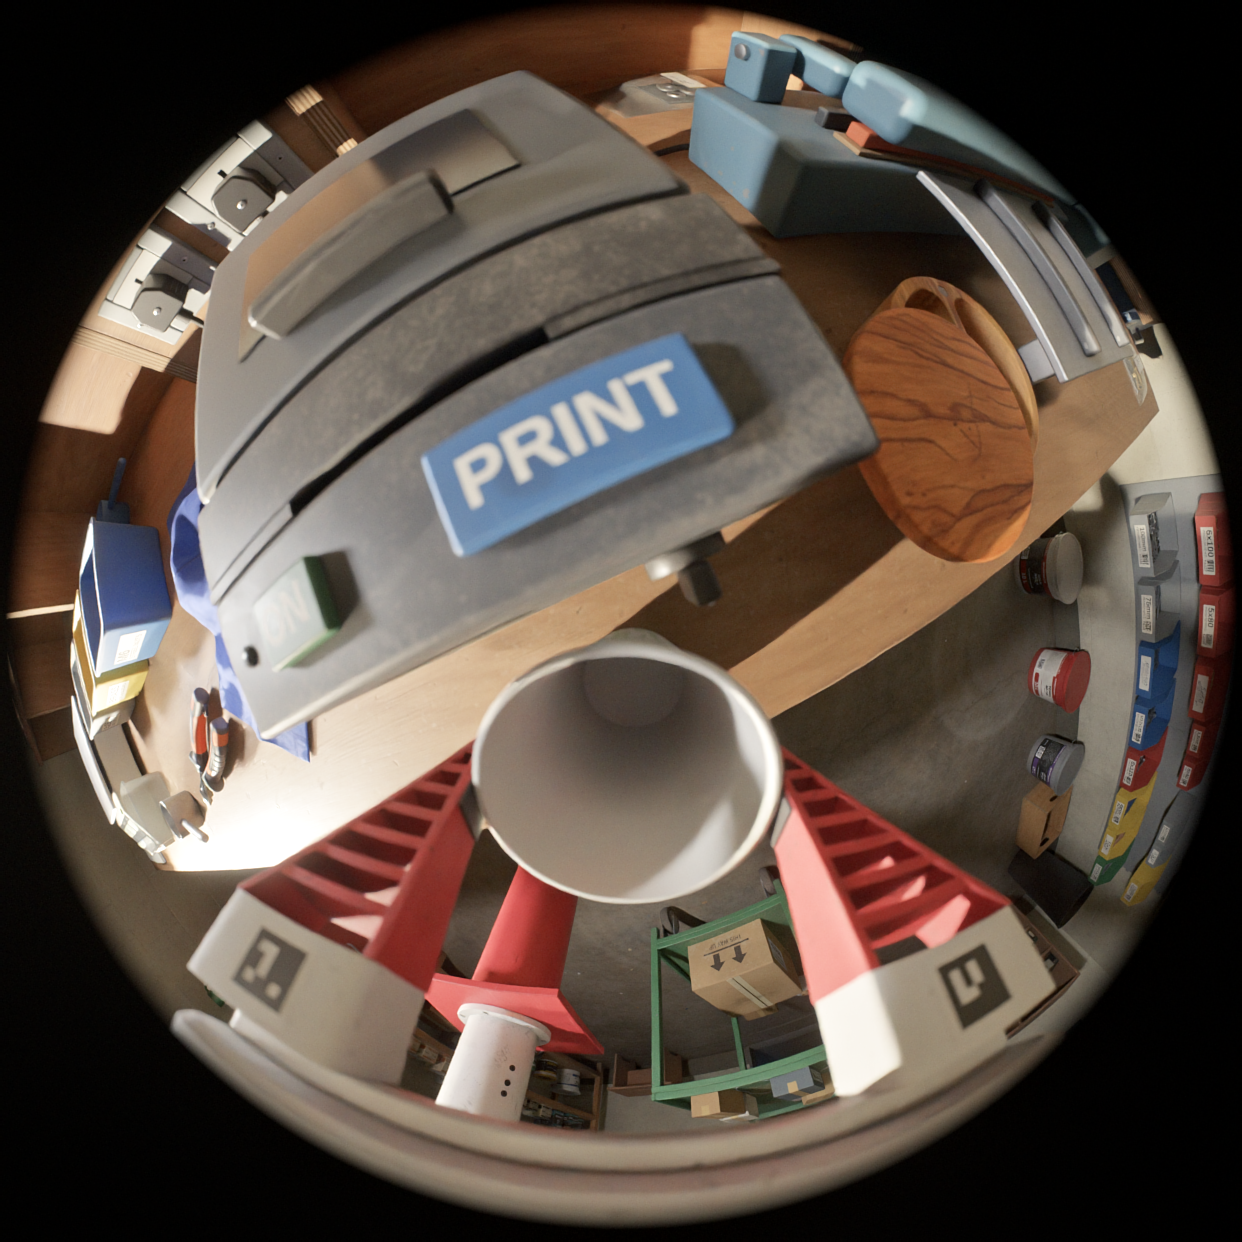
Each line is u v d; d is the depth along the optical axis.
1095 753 0.758
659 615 0.187
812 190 0.100
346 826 0.061
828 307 0.159
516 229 0.051
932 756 1.100
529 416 0.052
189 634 0.213
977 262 0.133
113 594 0.135
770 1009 0.921
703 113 0.088
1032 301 0.074
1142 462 0.337
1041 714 1.049
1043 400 0.148
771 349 0.052
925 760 1.104
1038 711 1.048
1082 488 0.153
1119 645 0.613
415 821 0.071
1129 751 0.461
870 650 0.183
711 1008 1.344
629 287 0.052
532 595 0.060
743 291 0.050
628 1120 1.015
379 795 0.212
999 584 1.004
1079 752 0.820
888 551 0.176
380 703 0.202
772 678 0.188
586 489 0.054
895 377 0.104
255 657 0.065
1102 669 0.720
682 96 0.119
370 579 0.060
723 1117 0.356
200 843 0.266
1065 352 0.076
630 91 0.124
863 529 0.175
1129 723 0.550
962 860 1.160
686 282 0.051
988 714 1.067
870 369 0.105
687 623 0.187
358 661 0.062
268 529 0.060
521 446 0.052
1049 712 1.044
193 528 0.171
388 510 0.059
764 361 0.052
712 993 0.808
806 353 0.051
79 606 0.125
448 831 0.070
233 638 0.065
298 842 0.230
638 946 1.272
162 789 0.259
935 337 0.099
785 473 0.055
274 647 0.059
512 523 0.054
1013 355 0.104
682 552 0.098
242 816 0.237
